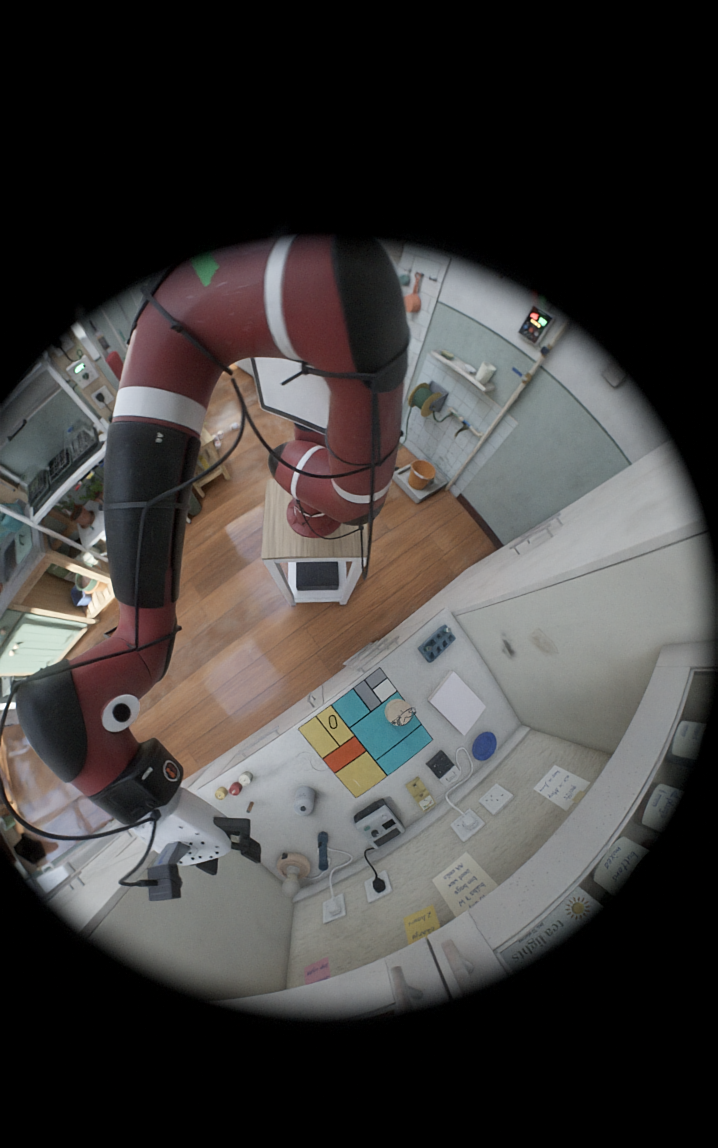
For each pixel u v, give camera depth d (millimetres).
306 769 692
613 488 397
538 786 474
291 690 1558
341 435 218
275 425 1822
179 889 144
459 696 704
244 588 1630
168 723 1501
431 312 733
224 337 109
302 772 691
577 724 451
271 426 1820
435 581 1672
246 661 1572
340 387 147
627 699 285
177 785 196
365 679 729
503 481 1293
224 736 1506
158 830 185
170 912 288
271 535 806
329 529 802
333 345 108
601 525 318
